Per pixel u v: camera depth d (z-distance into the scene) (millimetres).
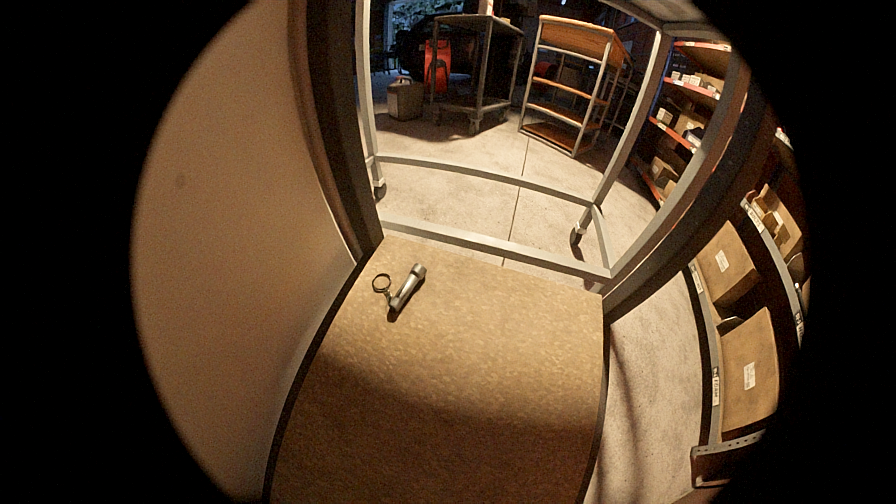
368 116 533
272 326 162
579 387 197
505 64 1695
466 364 210
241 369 111
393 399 178
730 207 81
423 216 772
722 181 80
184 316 51
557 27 707
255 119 84
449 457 147
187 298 56
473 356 215
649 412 384
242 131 77
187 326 52
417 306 244
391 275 265
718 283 481
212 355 76
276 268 162
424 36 2157
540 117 1936
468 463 145
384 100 2026
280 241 161
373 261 275
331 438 137
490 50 1548
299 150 147
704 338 528
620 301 225
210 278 81
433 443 155
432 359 209
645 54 1241
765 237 205
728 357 315
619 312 238
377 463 132
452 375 201
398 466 134
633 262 363
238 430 79
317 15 53
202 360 62
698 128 582
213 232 80
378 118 1516
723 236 472
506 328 238
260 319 144
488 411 181
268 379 149
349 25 81
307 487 86
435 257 289
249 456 75
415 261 282
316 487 91
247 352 123
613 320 256
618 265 404
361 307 234
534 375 206
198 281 68
